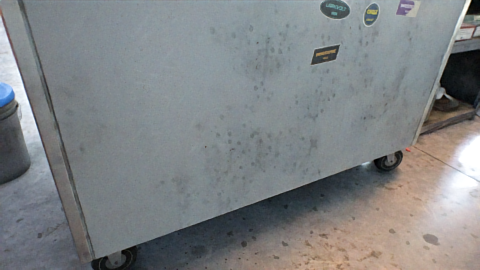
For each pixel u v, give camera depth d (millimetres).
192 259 1089
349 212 1325
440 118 1987
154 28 662
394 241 1200
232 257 1104
